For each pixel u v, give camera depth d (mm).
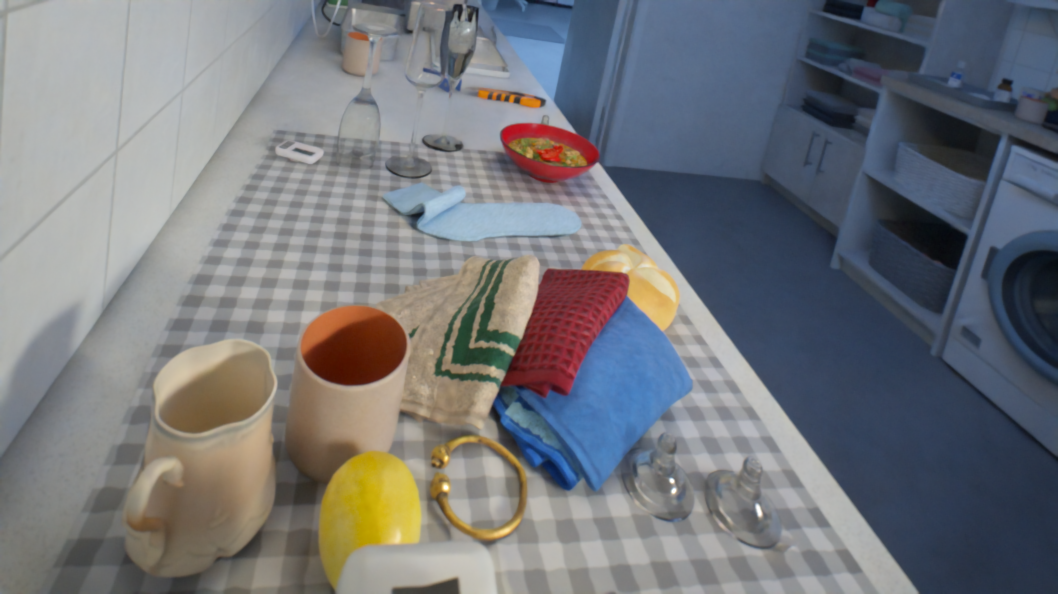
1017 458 1709
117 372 441
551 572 361
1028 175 1899
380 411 385
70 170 398
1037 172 1876
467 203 774
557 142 981
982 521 1479
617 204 871
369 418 381
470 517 384
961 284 2074
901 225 2637
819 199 2990
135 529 283
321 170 802
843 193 2850
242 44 862
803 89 3383
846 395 1833
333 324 440
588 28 3735
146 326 488
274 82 1102
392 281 601
